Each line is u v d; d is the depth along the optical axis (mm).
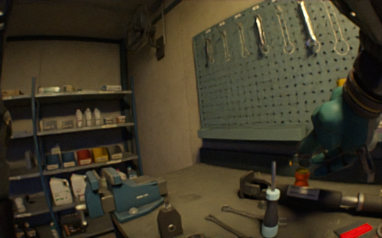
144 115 1792
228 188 674
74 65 1728
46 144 1522
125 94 1785
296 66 602
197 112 1154
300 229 326
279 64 661
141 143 1925
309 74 564
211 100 1006
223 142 963
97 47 1901
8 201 250
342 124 207
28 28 1192
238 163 903
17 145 1298
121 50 2058
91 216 439
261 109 762
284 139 585
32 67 1399
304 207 416
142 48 1721
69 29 1515
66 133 1679
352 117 187
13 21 971
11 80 1242
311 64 549
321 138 242
